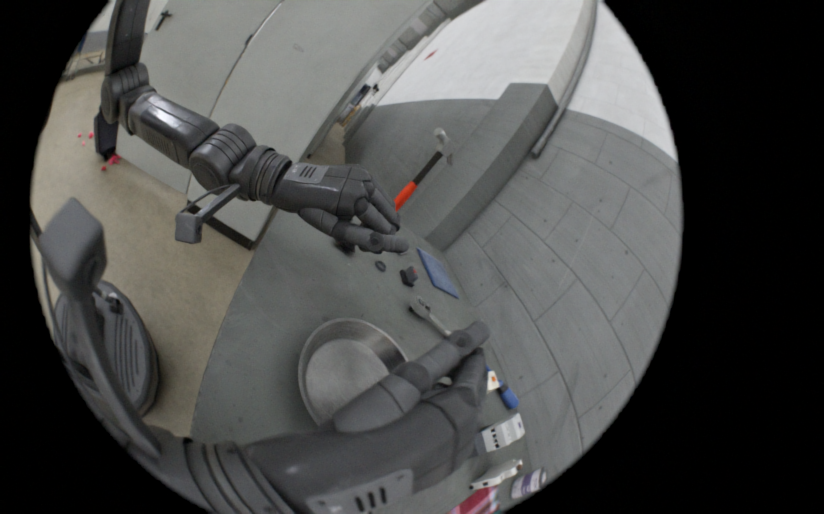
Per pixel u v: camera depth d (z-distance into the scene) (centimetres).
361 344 22.7
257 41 66.2
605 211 29.6
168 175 92.9
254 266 23.2
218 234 116.0
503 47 118.4
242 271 110.0
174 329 56.7
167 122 15.9
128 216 67.5
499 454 11.5
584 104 40.4
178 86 66.4
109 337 19.1
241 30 61.1
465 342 8.9
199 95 74.6
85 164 42.2
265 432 9.0
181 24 43.4
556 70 46.9
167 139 16.1
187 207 15.6
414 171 165.5
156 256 72.0
